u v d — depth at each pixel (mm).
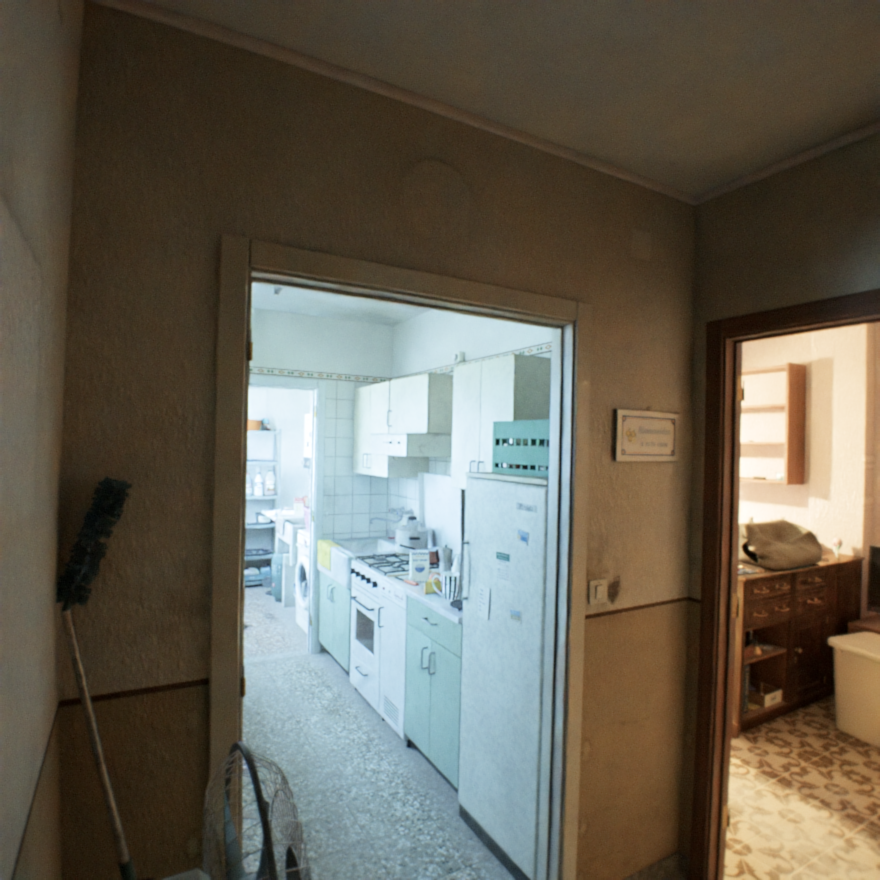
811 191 1723
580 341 1802
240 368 1295
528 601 1999
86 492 1157
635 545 1951
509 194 1680
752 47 1282
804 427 4235
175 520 1242
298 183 1370
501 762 2116
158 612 1225
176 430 1242
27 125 678
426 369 4026
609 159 1833
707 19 1203
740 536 3470
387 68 1407
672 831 2070
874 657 2960
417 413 3410
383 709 3156
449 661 2515
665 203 2020
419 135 1531
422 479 3901
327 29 1271
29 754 798
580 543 1807
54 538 1053
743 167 1848
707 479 2020
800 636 3388
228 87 1287
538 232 1734
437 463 3849
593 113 1578
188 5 1197
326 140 1403
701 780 1998
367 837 2246
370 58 1370
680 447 2064
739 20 1200
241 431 1297
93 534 1118
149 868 1213
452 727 2477
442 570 3287
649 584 1988
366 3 1191
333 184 1413
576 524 1798
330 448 4307
